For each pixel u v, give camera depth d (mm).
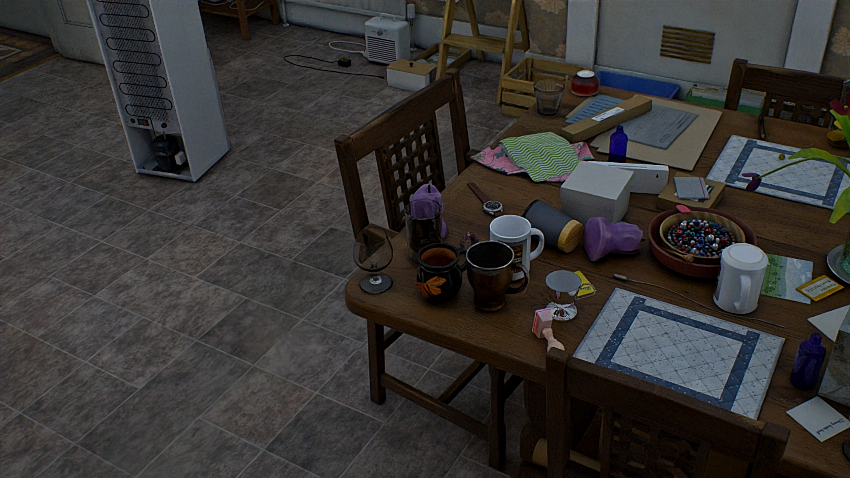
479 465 2278
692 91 3653
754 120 2274
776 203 1934
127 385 2603
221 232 3289
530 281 1739
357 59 4665
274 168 3691
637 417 1368
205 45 3522
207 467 2318
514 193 2025
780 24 3426
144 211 3447
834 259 1734
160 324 2840
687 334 1574
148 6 3185
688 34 3645
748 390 1449
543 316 1555
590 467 1646
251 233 3273
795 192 1960
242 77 4536
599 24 3846
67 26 4725
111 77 3442
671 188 1953
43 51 5003
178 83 3383
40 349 2764
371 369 2404
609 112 2272
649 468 1443
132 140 3633
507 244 1676
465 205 1993
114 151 3898
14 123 4200
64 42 4811
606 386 1352
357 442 2366
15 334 2834
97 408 2527
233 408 2499
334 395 2523
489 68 4474
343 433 2397
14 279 3097
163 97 3423
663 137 2201
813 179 2003
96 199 3546
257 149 3845
